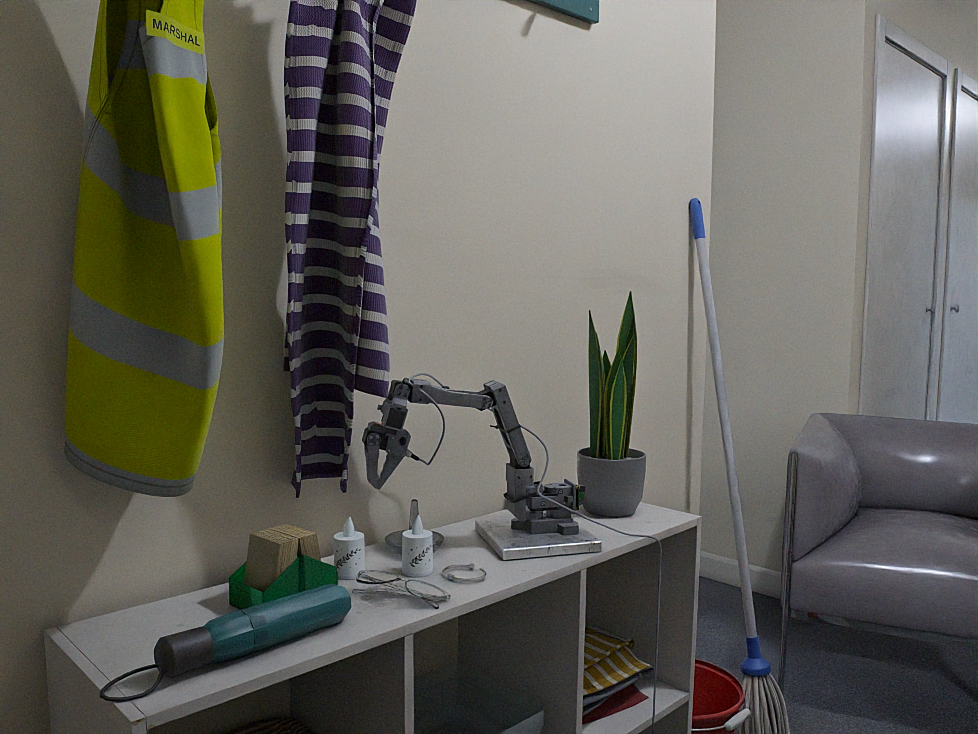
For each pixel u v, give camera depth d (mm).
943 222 3275
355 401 1302
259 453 1188
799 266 2822
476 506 1514
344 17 1092
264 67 1145
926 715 2114
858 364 2770
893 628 1986
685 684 1539
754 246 2938
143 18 927
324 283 1195
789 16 2786
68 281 984
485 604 1117
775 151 2857
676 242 1916
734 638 2600
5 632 961
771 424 2933
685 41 1882
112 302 923
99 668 883
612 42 1691
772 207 2879
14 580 965
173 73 891
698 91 1936
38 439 973
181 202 891
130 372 945
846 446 2376
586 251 1683
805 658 2456
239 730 1153
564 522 1347
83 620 1008
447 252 1415
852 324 2706
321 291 1199
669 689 1548
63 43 957
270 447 1200
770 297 2906
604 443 1513
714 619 2750
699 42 1924
